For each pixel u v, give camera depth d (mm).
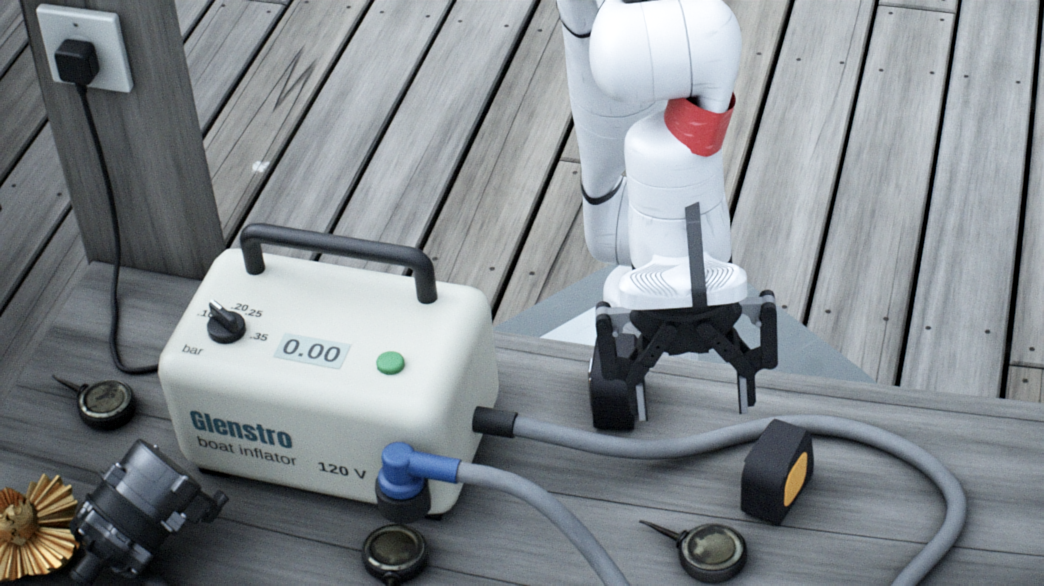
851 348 2566
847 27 3208
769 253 2733
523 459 1600
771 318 1388
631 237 1352
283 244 1550
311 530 1528
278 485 1570
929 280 2676
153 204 1749
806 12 3247
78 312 1750
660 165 1305
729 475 1582
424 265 1530
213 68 3129
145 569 1458
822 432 1610
